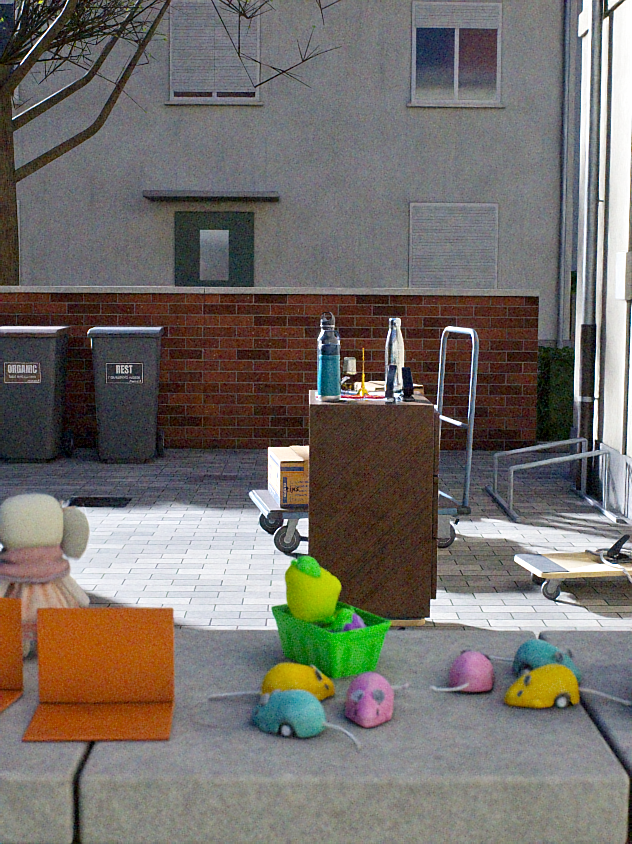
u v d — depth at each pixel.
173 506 6.815
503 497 7.195
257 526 6.263
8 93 11.453
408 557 4.055
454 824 0.952
